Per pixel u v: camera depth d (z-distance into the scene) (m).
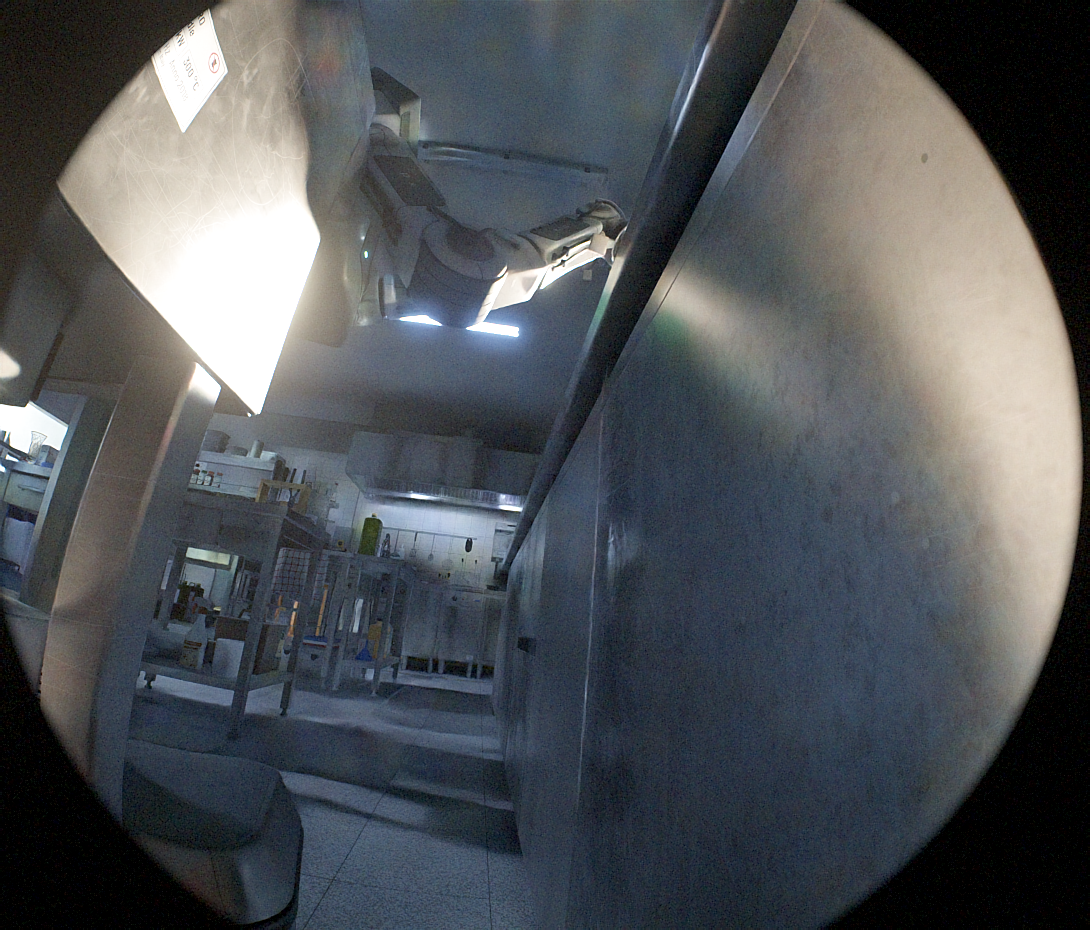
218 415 6.225
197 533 1.799
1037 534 0.084
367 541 3.345
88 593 0.171
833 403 0.163
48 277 0.150
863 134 0.152
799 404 0.184
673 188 0.358
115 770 0.166
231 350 0.238
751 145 0.246
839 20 0.159
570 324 3.888
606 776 0.360
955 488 0.109
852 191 0.159
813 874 0.128
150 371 0.206
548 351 4.291
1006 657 0.086
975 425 0.105
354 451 5.291
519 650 1.245
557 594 0.734
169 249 0.178
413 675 4.509
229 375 0.240
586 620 0.511
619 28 1.837
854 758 0.126
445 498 6.053
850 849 0.117
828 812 0.131
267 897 0.395
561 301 3.632
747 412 0.226
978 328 0.105
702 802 0.209
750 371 0.228
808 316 0.184
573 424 0.786
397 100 0.813
